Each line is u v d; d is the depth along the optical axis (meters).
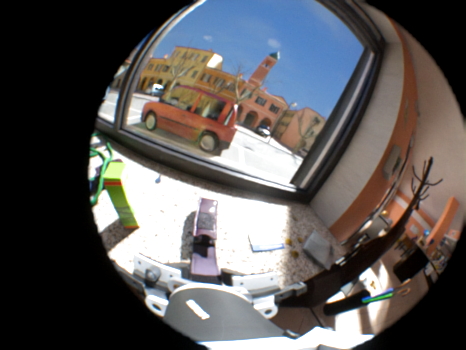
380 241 0.489
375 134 0.323
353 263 0.564
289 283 0.136
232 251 0.155
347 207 0.363
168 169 0.208
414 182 2.270
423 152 1.019
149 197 0.111
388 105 0.261
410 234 2.776
